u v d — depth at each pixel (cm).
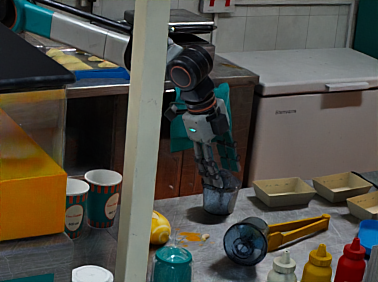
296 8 414.9
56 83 122.7
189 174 355.1
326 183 228.8
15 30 192.1
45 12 186.0
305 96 360.7
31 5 188.8
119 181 199.9
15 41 140.9
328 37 428.4
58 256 132.5
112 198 200.8
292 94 360.5
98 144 352.3
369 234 203.6
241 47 413.0
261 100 355.0
